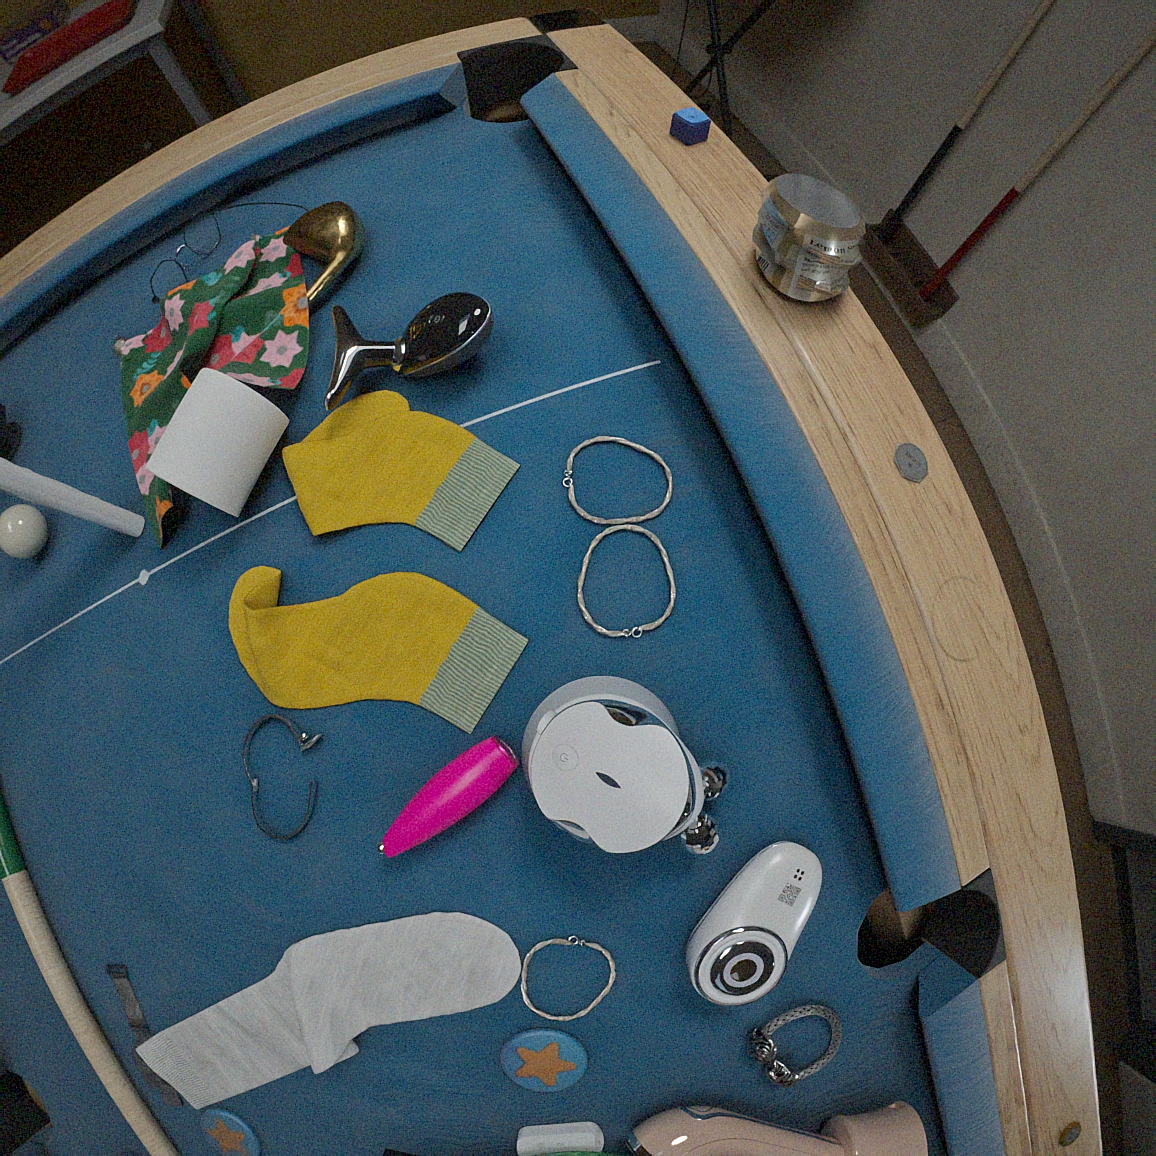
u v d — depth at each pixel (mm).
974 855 229
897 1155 177
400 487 303
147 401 302
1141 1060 745
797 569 260
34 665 284
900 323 1217
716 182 304
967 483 1137
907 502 263
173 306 305
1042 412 899
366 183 356
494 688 285
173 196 318
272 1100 232
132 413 311
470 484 303
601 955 261
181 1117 222
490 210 346
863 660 251
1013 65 531
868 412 272
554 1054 242
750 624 294
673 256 292
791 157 1264
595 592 296
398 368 303
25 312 313
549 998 255
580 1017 253
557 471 308
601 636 292
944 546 259
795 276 264
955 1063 206
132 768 274
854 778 278
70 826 263
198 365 321
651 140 313
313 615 291
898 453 266
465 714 282
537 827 274
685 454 310
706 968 227
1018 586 1093
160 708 281
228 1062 234
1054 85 490
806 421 270
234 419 252
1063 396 823
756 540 302
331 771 278
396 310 329
